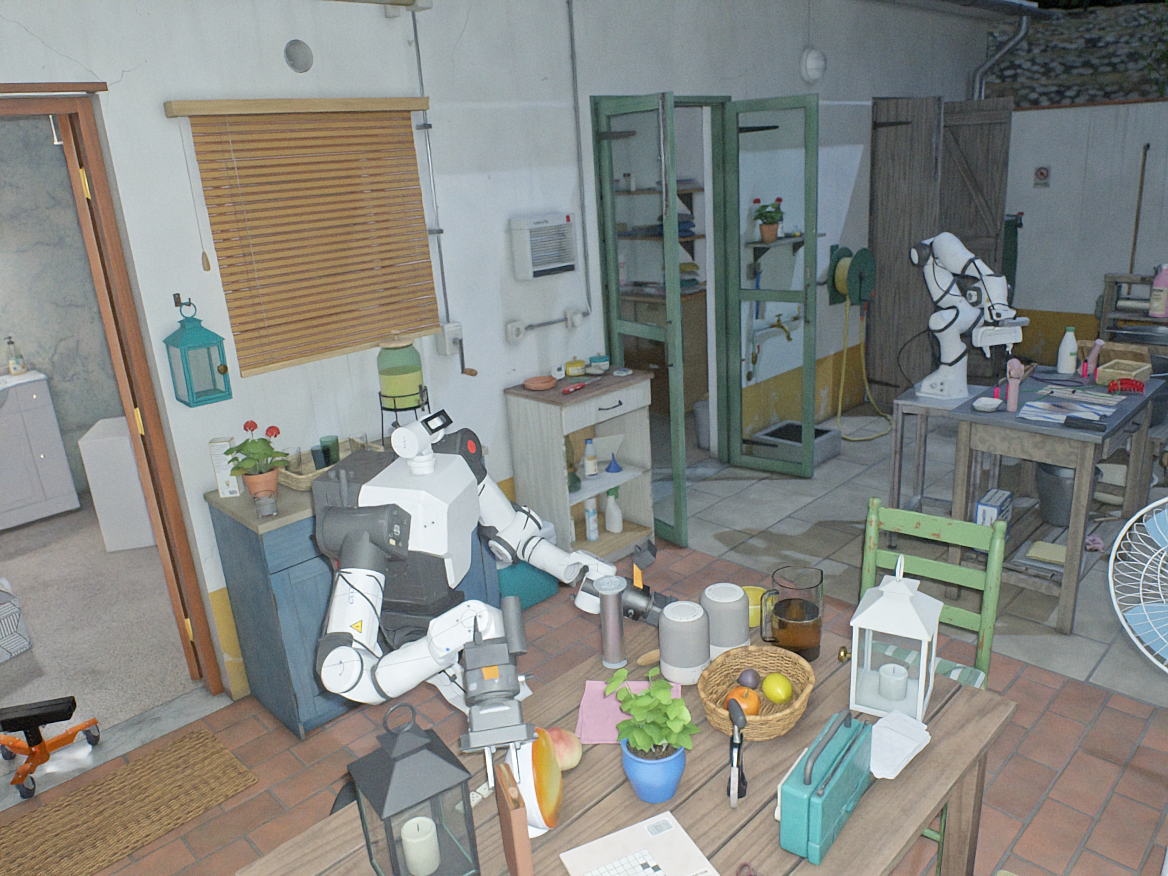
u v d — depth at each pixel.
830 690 1.792
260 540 2.680
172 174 2.691
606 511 4.152
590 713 1.766
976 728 1.640
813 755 1.347
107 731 3.029
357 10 3.023
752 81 4.683
